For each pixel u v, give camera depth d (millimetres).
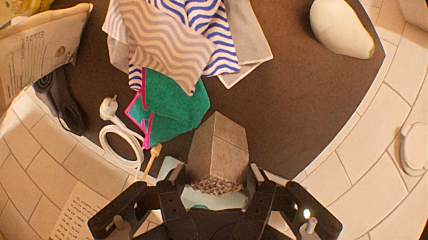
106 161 384
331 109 236
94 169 345
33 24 88
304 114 253
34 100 332
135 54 214
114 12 194
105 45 232
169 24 181
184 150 341
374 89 175
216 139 132
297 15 170
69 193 255
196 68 219
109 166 379
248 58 211
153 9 172
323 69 202
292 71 217
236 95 255
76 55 246
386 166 109
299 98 239
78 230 208
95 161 363
